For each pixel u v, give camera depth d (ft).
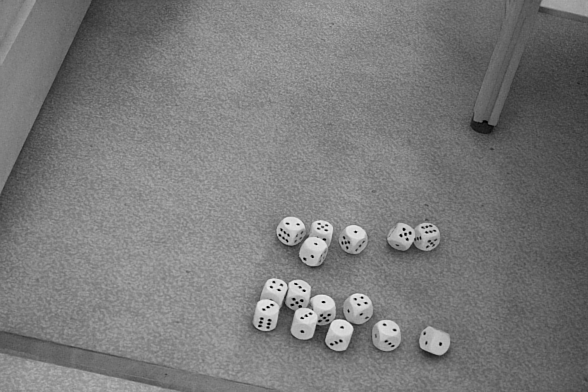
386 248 5.909
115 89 6.458
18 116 5.674
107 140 6.129
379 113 6.742
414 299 5.677
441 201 6.261
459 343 5.516
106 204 5.772
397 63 7.154
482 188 6.407
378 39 7.312
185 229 5.744
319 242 5.703
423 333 5.409
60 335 5.113
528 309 5.771
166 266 5.536
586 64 7.543
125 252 5.555
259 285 5.556
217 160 6.172
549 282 5.945
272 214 5.940
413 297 5.686
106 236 5.610
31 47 5.627
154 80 6.583
